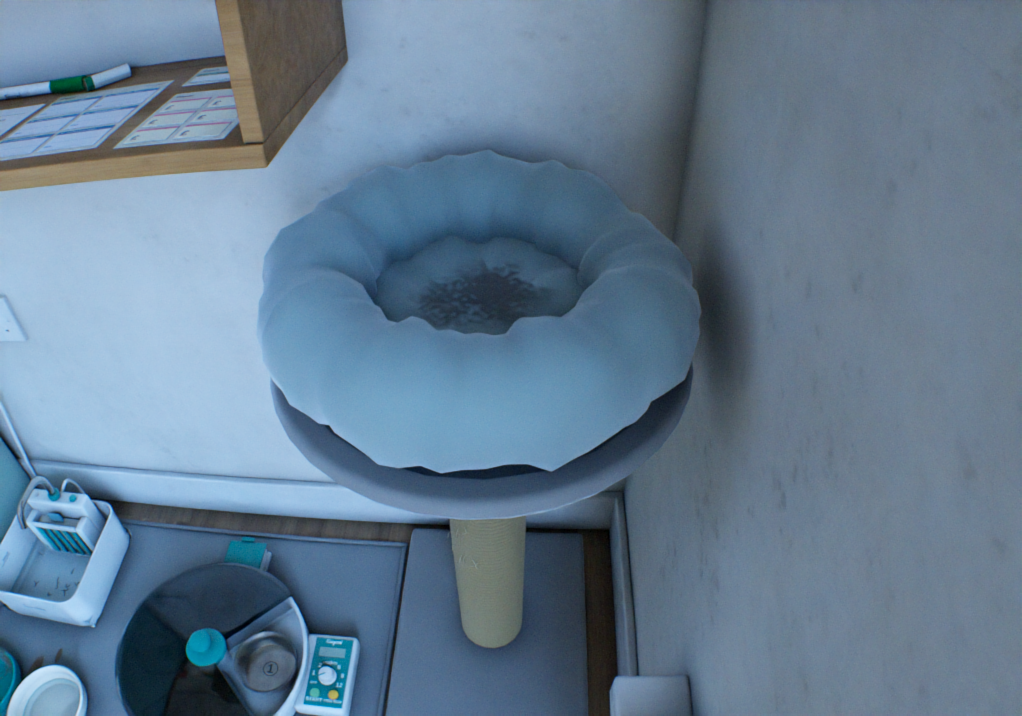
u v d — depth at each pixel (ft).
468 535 2.442
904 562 0.823
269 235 2.524
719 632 1.679
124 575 3.448
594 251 1.820
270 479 3.613
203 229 2.509
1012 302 0.617
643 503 2.938
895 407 0.880
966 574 0.676
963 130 0.689
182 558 3.553
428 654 3.092
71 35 1.938
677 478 2.296
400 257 1.986
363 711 2.946
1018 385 0.607
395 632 3.272
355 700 2.987
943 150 0.737
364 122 2.192
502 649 3.111
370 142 2.244
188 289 2.722
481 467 1.467
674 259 1.737
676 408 1.709
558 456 1.407
